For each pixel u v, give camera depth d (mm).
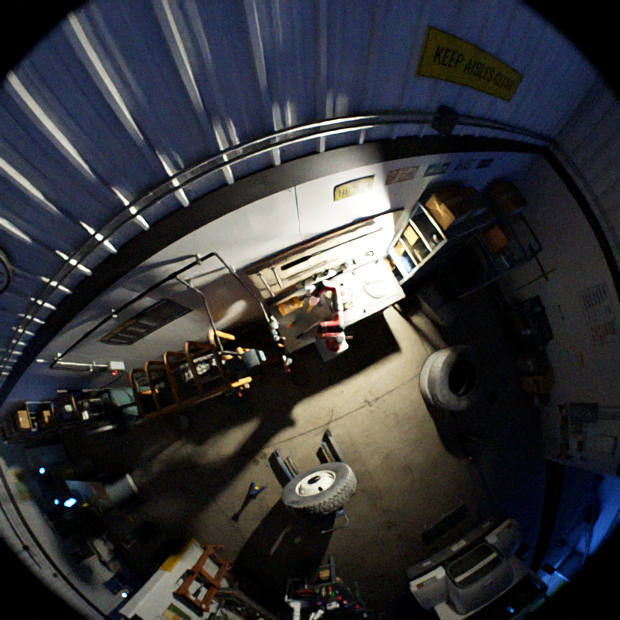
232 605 1192
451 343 3263
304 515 1839
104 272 849
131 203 623
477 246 2575
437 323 3270
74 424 1990
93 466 2767
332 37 321
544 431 2485
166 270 1192
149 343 2054
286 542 2488
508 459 2559
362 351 3315
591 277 1237
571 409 1707
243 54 326
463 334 3285
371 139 891
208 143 611
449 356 2694
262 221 1237
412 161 1164
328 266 2170
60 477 2019
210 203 892
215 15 152
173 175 635
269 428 3089
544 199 1665
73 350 1245
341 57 411
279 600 1773
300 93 546
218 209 954
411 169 1246
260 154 778
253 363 1819
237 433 3076
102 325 1257
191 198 827
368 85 548
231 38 253
